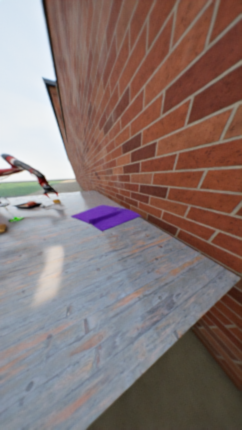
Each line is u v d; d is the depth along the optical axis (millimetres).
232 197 238
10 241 382
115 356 130
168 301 184
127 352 133
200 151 264
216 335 432
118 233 407
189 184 318
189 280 218
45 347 139
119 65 408
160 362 497
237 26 163
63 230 447
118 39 371
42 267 265
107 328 154
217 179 252
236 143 205
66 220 550
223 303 352
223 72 190
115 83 465
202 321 482
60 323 161
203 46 201
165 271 241
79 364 125
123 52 371
